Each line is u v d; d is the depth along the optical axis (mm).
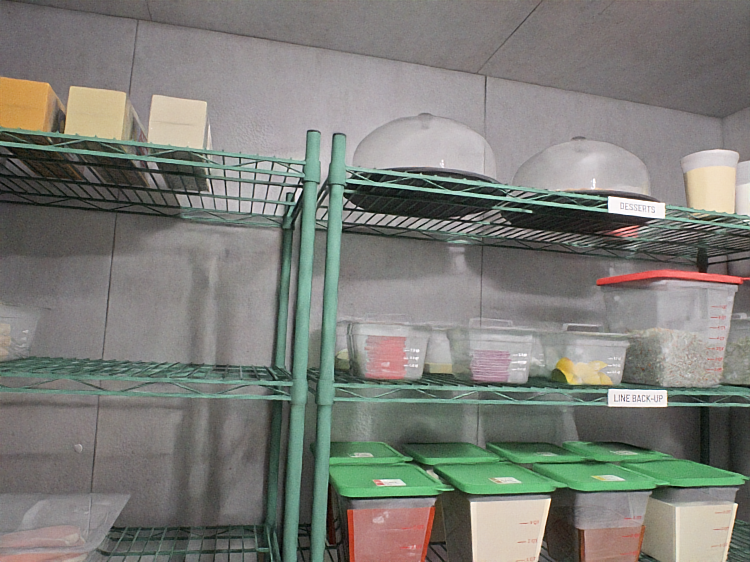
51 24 1315
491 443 1425
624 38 1349
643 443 1590
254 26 1377
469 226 1408
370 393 1414
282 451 1349
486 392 1489
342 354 1241
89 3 1299
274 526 1288
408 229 1456
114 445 1261
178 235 1340
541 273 1563
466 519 1012
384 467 1109
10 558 851
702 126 1753
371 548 950
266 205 1397
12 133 877
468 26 1336
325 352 923
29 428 1222
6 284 1239
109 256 1298
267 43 1438
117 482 1255
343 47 1461
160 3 1292
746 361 1242
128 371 986
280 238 1398
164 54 1373
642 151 1687
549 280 1567
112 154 873
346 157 1459
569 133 1630
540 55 1452
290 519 883
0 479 1198
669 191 1697
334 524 1075
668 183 1699
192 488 1292
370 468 1094
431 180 1026
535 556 1025
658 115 1715
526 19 1295
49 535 998
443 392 1461
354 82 1485
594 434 1555
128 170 1024
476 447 1361
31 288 1251
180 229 1342
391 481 994
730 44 1344
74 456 1239
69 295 1269
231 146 1391
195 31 1397
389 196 1135
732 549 1252
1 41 1284
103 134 903
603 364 1149
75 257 1280
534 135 1601
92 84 1325
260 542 1316
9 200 1235
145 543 1136
